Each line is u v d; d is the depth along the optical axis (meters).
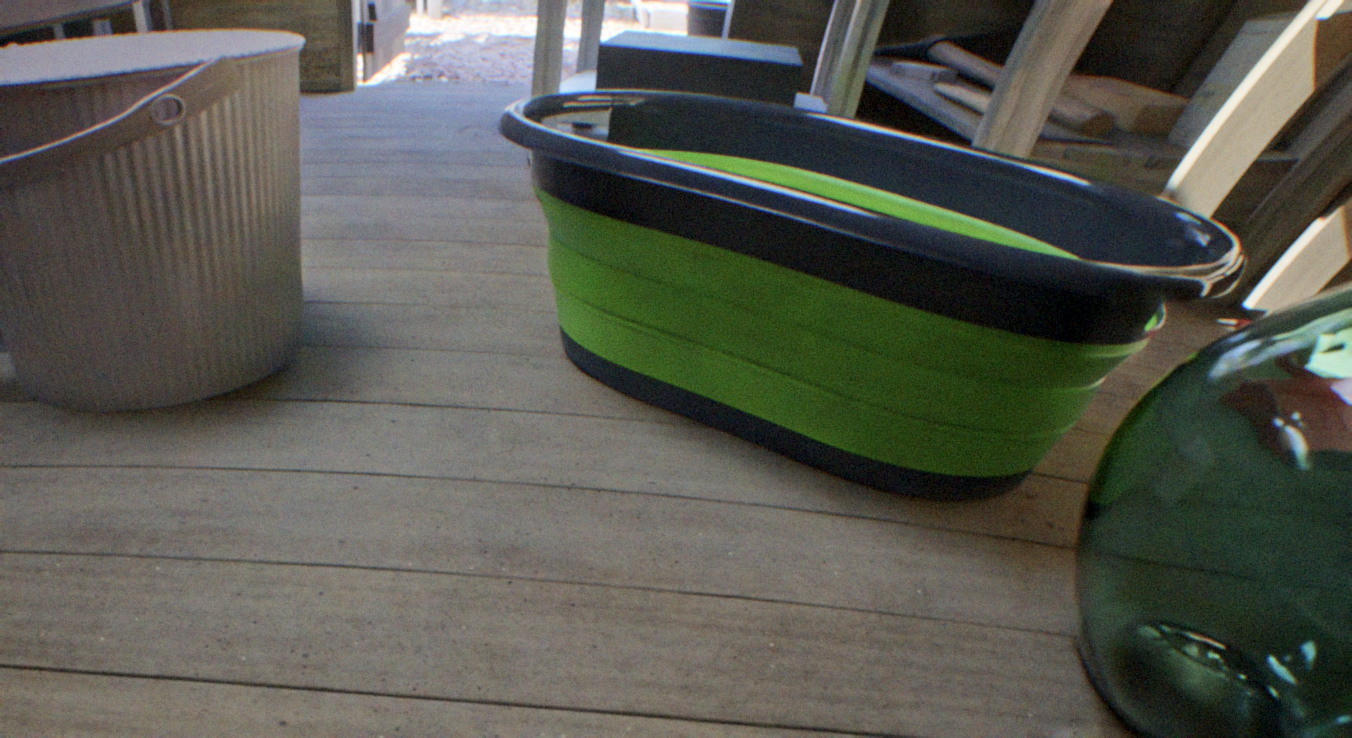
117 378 0.748
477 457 0.724
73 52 0.611
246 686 0.555
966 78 1.517
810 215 0.505
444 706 0.546
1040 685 0.567
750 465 0.729
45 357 0.738
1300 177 1.023
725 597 0.619
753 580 0.629
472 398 0.790
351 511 0.673
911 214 0.759
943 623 0.605
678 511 0.681
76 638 0.582
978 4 1.691
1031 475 0.749
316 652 0.574
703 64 1.207
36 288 0.668
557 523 0.666
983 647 0.590
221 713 0.540
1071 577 0.649
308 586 0.616
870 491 0.712
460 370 0.827
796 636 0.591
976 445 0.640
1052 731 0.540
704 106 0.776
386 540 0.650
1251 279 1.130
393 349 0.857
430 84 2.082
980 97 1.178
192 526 0.661
